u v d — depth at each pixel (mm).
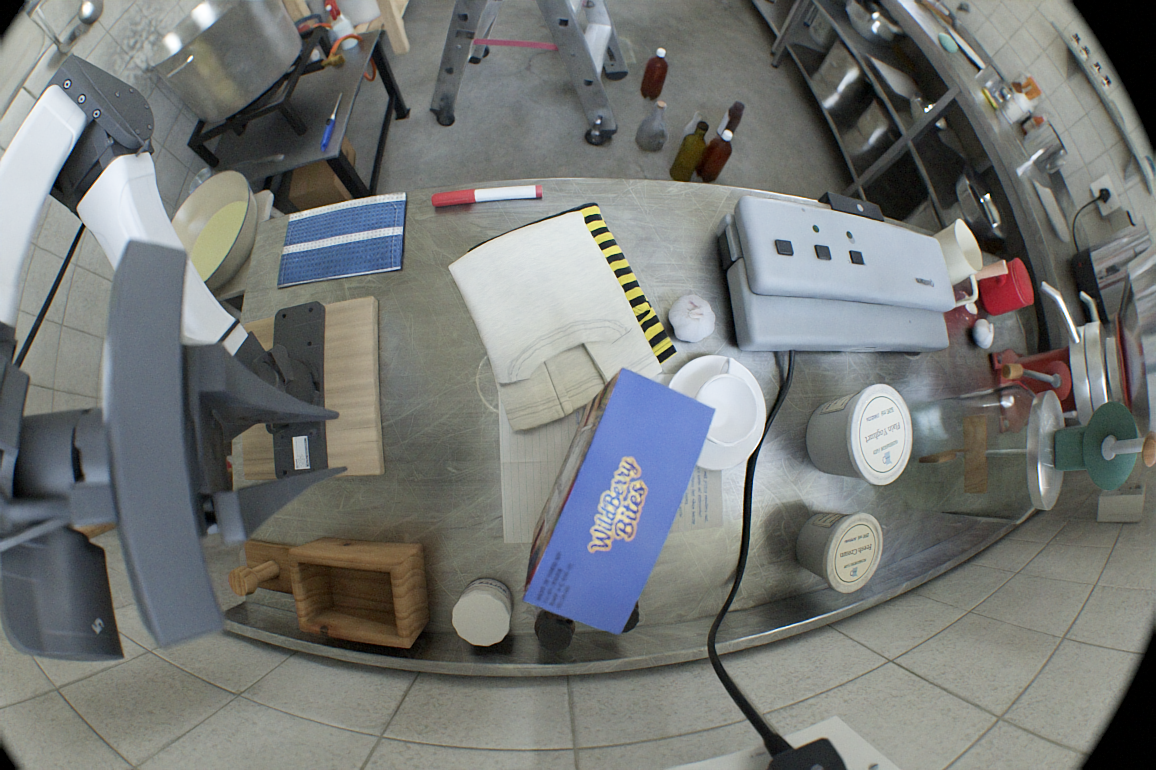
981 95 443
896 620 286
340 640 335
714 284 438
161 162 675
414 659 318
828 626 333
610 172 1336
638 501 210
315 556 324
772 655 310
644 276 438
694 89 1412
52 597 50
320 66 785
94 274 519
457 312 432
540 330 410
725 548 399
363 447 395
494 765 202
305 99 893
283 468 381
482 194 437
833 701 206
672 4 1527
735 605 389
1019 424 392
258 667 276
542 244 414
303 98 894
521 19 1481
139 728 109
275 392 181
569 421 416
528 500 405
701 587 393
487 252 407
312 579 345
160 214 194
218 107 646
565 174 1333
